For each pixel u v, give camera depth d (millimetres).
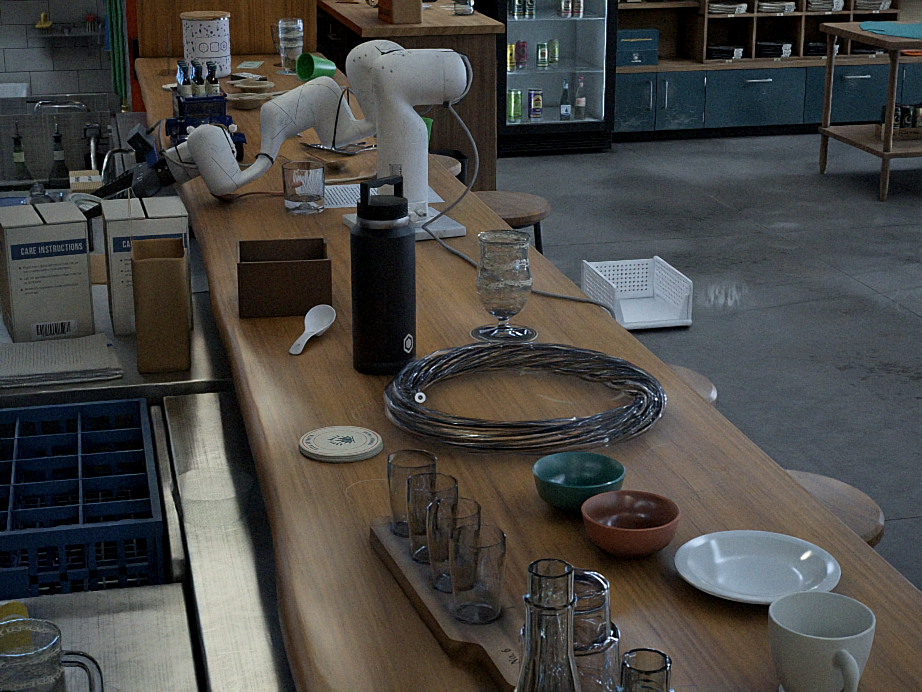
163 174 3256
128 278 2912
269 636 1880
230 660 1826
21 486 2302
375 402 2130
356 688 1423
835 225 7595
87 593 2085
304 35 5398
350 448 1948
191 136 3164
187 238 2918
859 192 8278
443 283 2684
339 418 2072
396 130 2934
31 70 6885
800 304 6342
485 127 7451
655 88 9490
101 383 2690
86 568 2157
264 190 3373
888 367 5603
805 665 1353
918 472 4692
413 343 2249
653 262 6353
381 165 2972
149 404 2700
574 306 2554
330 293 2502
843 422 5087
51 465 2401
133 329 2943
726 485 1860
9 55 6846
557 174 8718
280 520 1771
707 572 1626
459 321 2478
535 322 2472
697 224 7619
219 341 2909
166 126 3867
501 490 1847
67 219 2868
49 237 2853
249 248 2605
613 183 8496
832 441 4930
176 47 5320
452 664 1463
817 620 1426
